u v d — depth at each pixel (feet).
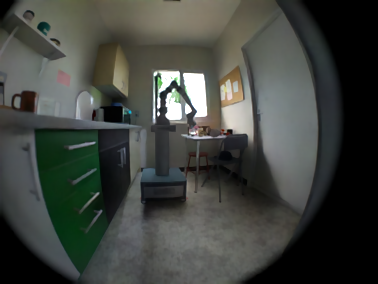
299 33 0.951
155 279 0.997
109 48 5.199
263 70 3.633
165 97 4.672
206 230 2.299
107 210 2.216
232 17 4.582
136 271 1.164
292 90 2.394
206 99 7.647
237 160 4.080
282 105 2.879
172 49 7.939
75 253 0.830
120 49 5.666
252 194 3.507
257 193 3.460
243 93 4.927
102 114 5.264
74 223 1.100
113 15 4.937
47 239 0.567
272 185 2.947
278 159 2.929
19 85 1.584
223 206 3.256
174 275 1.079
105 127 2.344
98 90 5.750
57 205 0.931
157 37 7.135
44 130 0.961
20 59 1.469
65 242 0.783
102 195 2.136
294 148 2.306
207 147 7.383
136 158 6.111
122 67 6.258
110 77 5.067
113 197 2.689
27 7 1.087
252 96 4.415
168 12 4.994
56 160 1.099
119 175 3.356
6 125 0.454
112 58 5.147
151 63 7.855
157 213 3.270
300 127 2.139
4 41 0.901
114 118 5.678
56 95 2.910
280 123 2.986
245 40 4.147
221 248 1.577
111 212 2.397
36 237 0.457
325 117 0.769
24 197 0.544
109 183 2.582
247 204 2.998
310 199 0.756
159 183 3.836
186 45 7.937
